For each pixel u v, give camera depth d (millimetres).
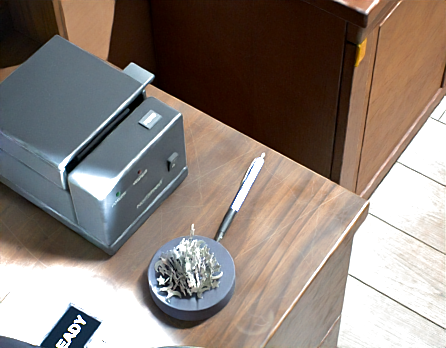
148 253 1128
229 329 1069
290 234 1137
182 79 1830
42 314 1052
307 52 1557
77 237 1143
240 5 1577
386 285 2008
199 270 1058
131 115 1094
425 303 1982
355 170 1832
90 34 1626
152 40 1811
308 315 1198
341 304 1331
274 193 1171
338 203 1160
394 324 1957
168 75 1850
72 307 1055
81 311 1052
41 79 1115
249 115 1779
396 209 2115
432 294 1993
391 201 2128
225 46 1678
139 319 1079
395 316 1967
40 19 1281
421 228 2086
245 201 1165
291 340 1183
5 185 1189
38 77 1117
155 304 1089
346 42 1491
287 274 1106
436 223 2092
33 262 1125
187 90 1846
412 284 2008
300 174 1186
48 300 1061
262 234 1138
